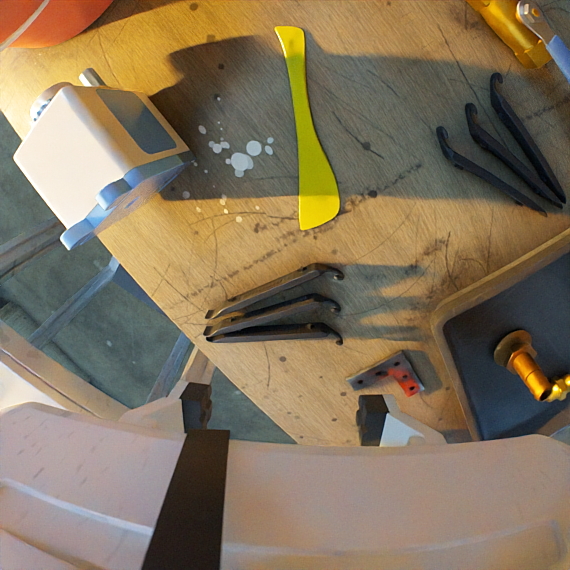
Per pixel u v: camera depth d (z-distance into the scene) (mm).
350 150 226
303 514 67
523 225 236
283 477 79
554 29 157
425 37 183
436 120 210
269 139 227
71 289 1386
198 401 128
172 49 201
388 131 217
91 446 82
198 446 86
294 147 229
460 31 177
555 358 290
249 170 239
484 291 230
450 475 76
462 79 193
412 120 212
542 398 229
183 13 188
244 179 242
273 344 307
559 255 209
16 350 340
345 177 235
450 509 65
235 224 258
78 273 1344
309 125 217
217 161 237
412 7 174
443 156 221
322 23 187
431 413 337
